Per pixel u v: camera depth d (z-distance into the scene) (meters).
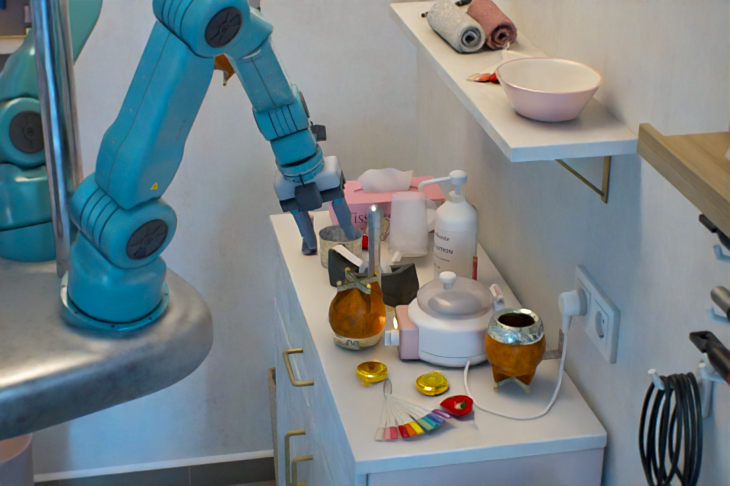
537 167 2.163
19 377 1.783
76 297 1.871
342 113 2.937
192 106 1.728
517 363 1.963
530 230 2.226
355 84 2.915
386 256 2.438
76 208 1.810
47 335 1.867
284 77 1.828
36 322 1.901
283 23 2.828
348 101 2.928
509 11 2.241
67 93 1.909
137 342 1.867
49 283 2.013
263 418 3.222
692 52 1.566
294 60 2.866
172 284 2.015
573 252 2.027
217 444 3.228
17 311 1.931
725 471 1.570
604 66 1.841
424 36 2.155
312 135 1.951
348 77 2.905
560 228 2.077
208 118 2.883
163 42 1.678
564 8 1.979
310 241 2.044
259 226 3.011
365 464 1.850
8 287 2.000
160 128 1.712
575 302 1.950
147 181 1.751
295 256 2.437
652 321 1.749
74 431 3.138
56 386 1.803
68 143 1.936
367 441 1.889
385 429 1.909
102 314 1.865
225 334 3.108
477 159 2.508
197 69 1.689
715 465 1.596
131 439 3.176
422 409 1.965
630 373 1.839
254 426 3.227
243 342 3.126
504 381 2.010
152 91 1.699
